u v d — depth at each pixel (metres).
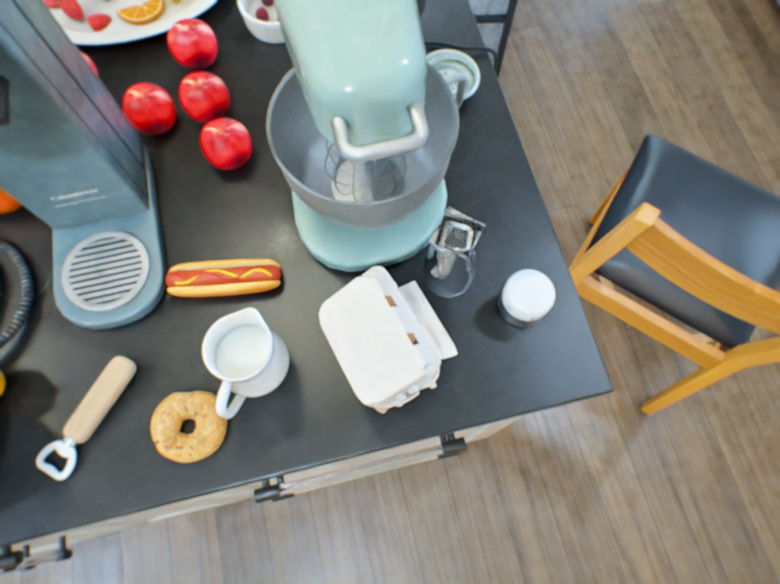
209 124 0.781
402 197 0.615
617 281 1.289
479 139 0.850
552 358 0.736
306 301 0.764
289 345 0.744
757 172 1.879
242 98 0.877
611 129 1.938
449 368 0.732
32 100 0.556
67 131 0.606
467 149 0.844
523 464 1.569
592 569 1.481
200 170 0.834
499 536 1.508
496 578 1.474
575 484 1.551
